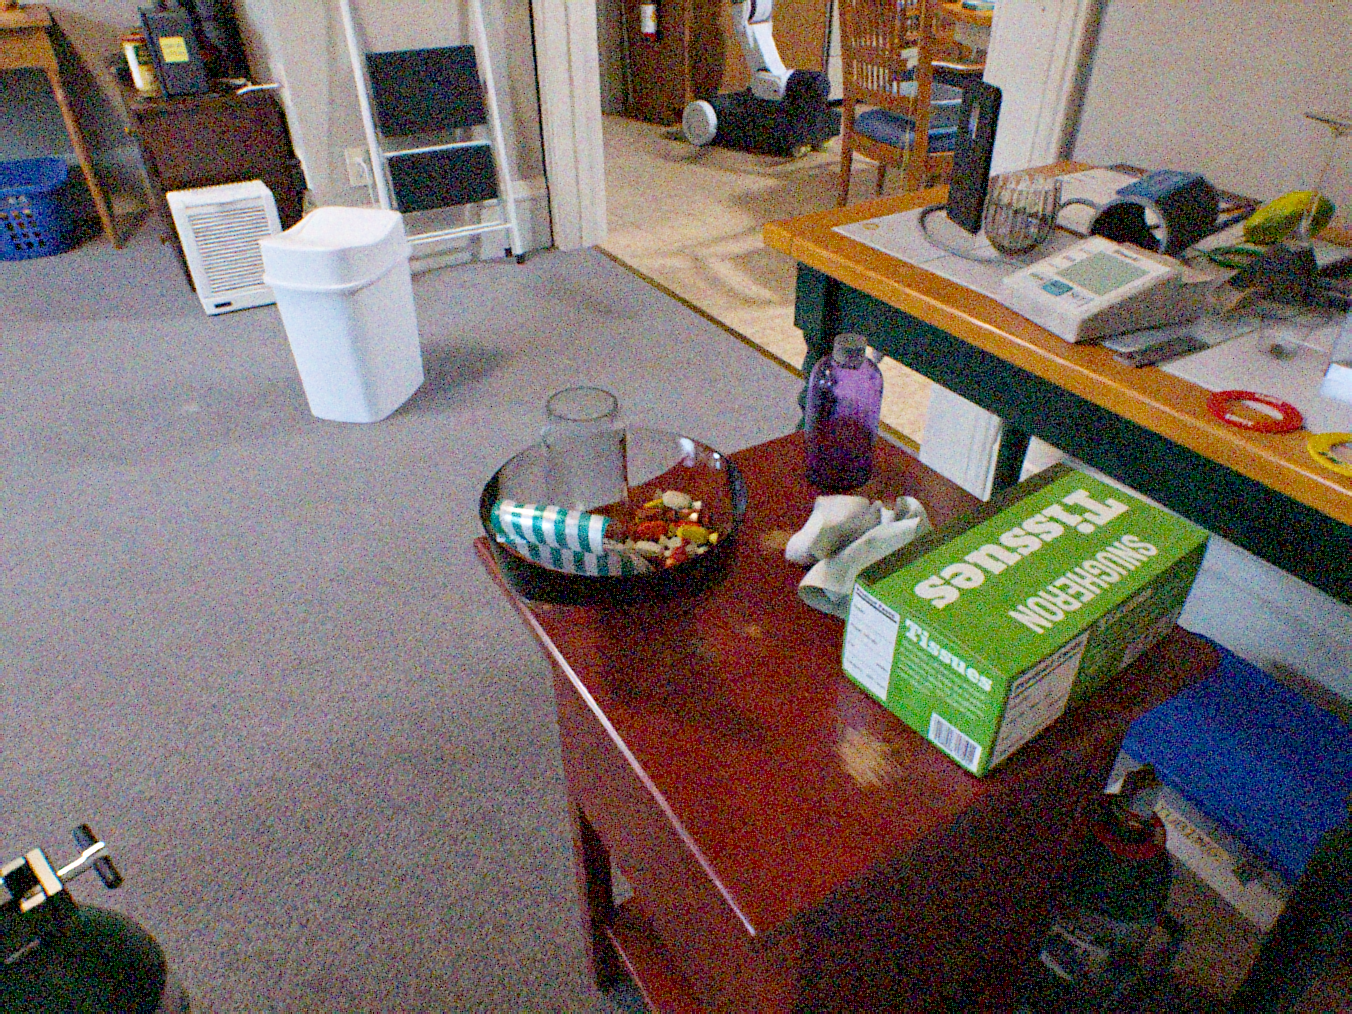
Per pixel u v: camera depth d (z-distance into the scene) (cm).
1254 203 123.4
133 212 369.0
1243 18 121.5
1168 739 122.8
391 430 224.7
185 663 158.7
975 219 112.6
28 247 325.7
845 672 62.1
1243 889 118.5
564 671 63.0
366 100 275.5
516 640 163.1
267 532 190.1
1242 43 122.5
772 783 54.8
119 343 266.6
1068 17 139.0
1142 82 135.4
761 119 430.8
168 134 272.6
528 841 129.3
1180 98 131.4
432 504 198.3
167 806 134.4
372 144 280.6
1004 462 163.7
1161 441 85.3
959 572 57.8
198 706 150.5
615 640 65.1
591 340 267.6
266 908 121.1
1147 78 134.6
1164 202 97.9
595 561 59.3
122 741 144.5
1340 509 68.2
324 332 213.0
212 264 275.3
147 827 131.5
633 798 74.5
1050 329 89.9
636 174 414.2
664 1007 97.1
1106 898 85.4
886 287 102.5
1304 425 74.9
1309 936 86.1
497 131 298.5
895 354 112.7
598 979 110.6
